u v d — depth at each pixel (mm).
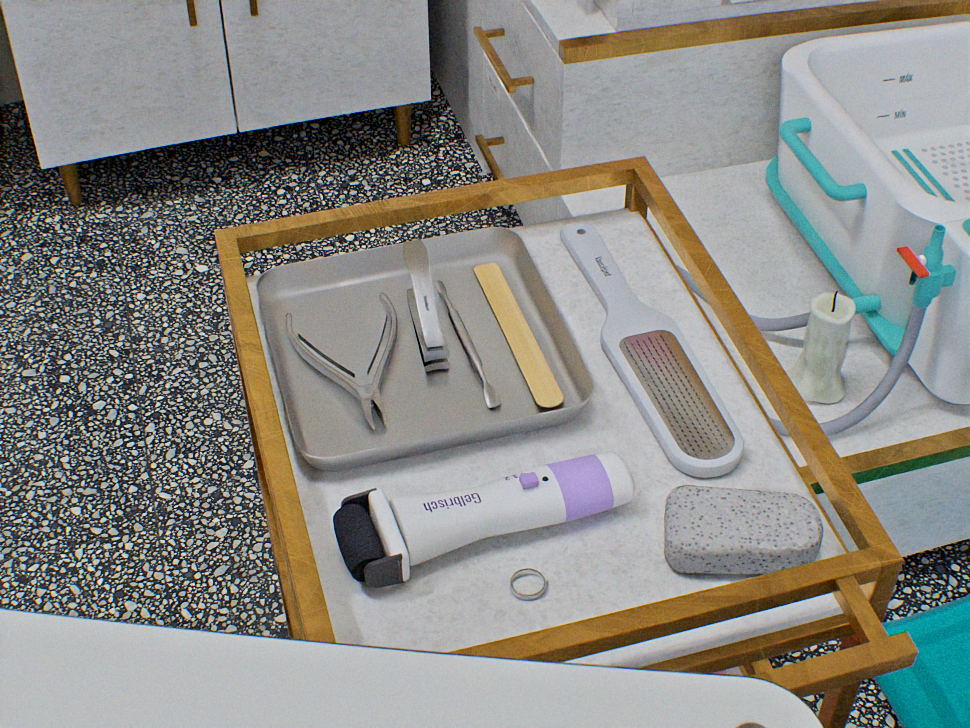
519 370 882
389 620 742
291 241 940
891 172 1324
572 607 747
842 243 1453
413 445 815
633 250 975
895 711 1331
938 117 1615
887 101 1578
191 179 2017
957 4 1597
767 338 1446
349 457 806
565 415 835
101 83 1805
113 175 2030
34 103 1795
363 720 332
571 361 873
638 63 1537
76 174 1943
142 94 1835
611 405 861
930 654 1374
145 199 1983
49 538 1513
